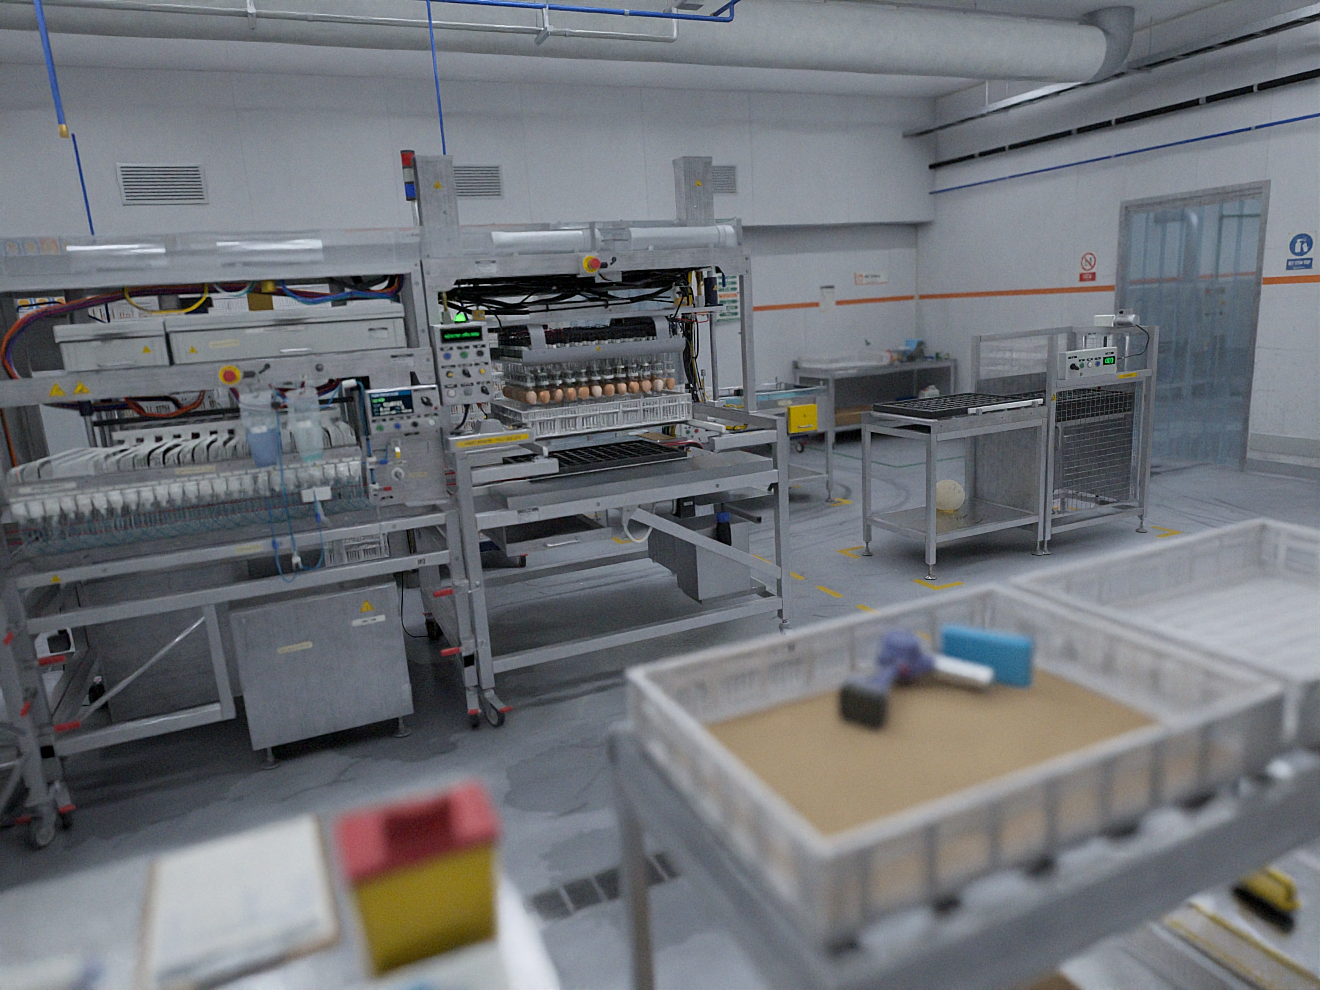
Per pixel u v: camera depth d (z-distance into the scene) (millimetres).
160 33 4365
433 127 7494
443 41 4847
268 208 7101
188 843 2861
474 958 955
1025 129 8475
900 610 1660
